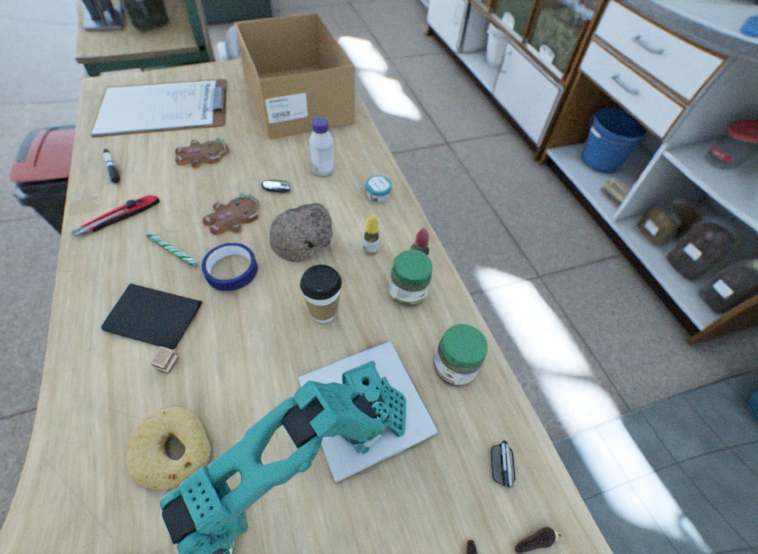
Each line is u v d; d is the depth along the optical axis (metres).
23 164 1.462
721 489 1.412
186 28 1.404
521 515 0.571
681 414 1.549
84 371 0.665
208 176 0.944
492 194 2.218
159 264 0.795
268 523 0.554
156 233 0.840
